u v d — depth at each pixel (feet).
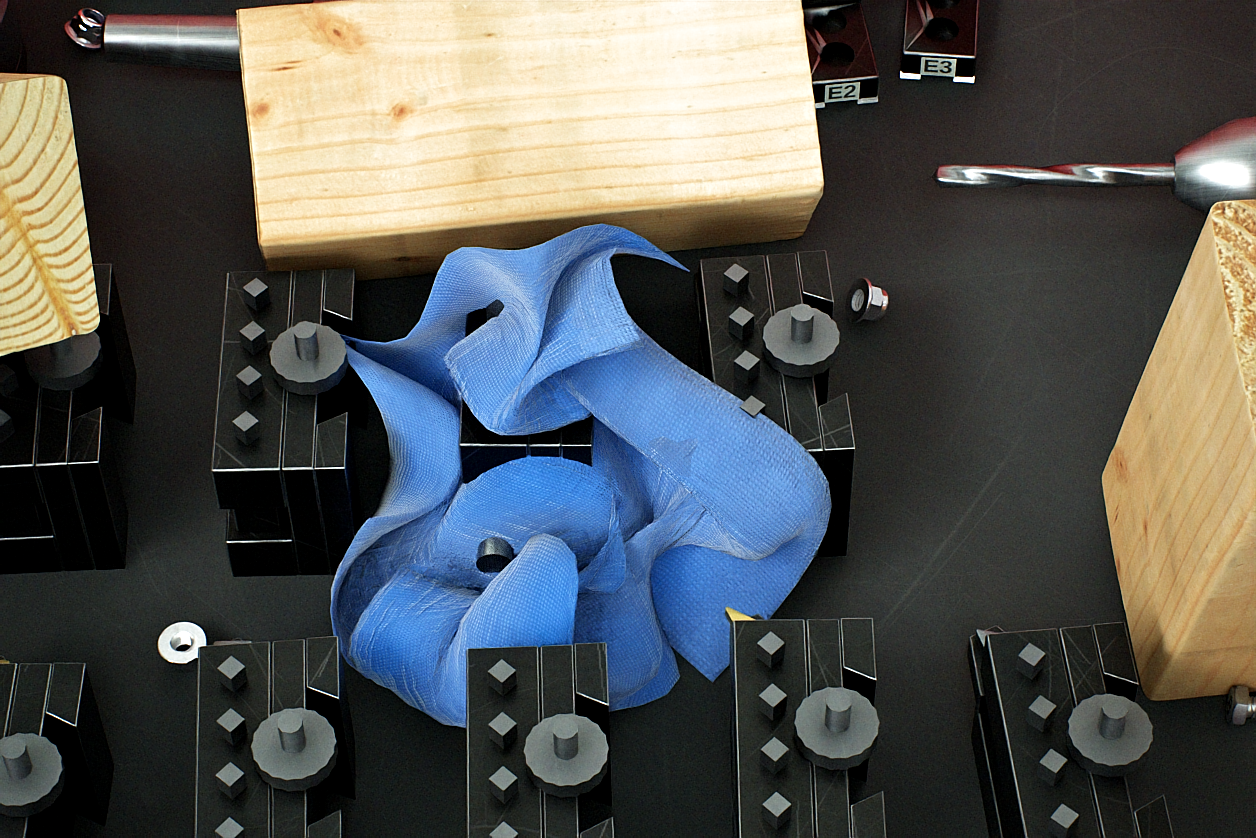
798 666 3.226
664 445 3.389
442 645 3.354
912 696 3.448
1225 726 3.418
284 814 3.123
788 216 3.717
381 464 3.661
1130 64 4.054
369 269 3.763
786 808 3.089
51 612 3.535
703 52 3.609
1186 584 3.173
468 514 3.441
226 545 3.512
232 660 3.209
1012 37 4.088
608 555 3.422
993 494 3.621
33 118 3.288
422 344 3.574
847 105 4.015
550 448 3.415
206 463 3.666
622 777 3.388
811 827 3.105
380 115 3.580
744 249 3.863
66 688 3.221
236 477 3.406
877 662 3.477
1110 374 3.731
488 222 3.577
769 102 3.604
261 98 3.576
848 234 3.877
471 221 3.574
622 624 3.439
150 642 3.508
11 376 3.452
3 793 3.114
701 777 3.387
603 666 3.229
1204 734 3.412
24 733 3.187
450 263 3.413
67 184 3.326
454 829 3.350
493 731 3.157
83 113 4.025
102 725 3.336
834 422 3.426
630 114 3.594
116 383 3.645
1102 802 3.119
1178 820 3.345
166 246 3.880
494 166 3.578
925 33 4.059
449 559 3.469
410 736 3.425
